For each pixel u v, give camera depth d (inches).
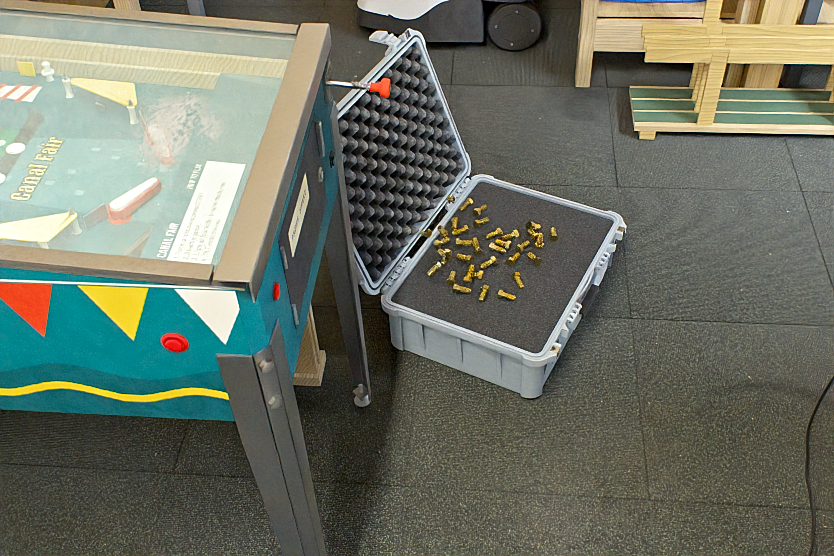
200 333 43.28
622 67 117.53
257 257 41.35
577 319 80.54
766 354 83.11
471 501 73.62
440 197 89.42
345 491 74.75
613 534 71.05
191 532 72.67
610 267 91.85
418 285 82.68
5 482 76.72
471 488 74.48
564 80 115.96
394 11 119.42
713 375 81.65
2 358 46.08
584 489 73.97
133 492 75.51
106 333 43.92
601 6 110.96
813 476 73.96
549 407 79.90
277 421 48.15
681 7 110.01
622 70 117.04
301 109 49.48
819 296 87.90
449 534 71.62
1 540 72.86
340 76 118.75
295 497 53.36
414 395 81.46
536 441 77.45
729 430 77.43
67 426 80.58
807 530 70.61
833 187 99.15
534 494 73.86
